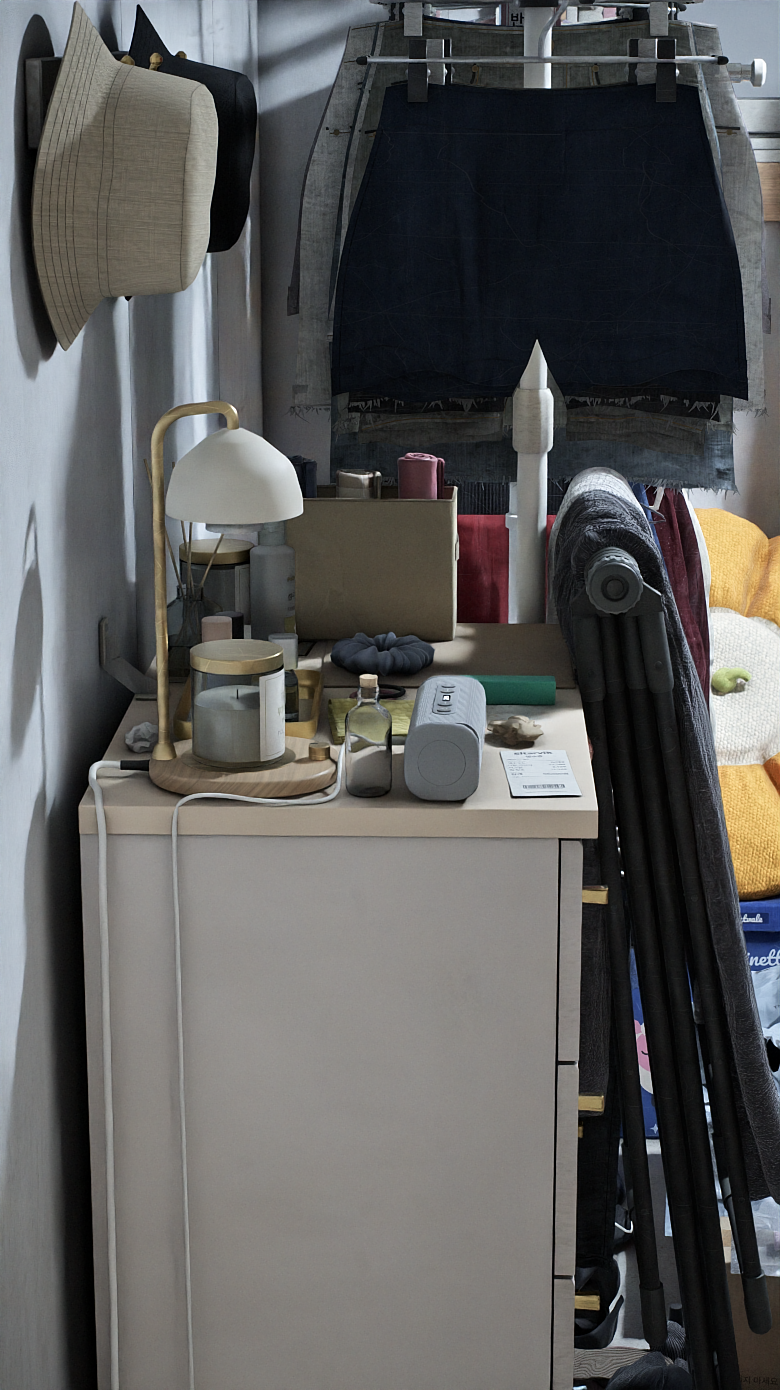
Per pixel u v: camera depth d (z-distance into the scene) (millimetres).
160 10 2928
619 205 2536
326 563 2702
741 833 4009
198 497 2133
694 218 2538
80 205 2064
